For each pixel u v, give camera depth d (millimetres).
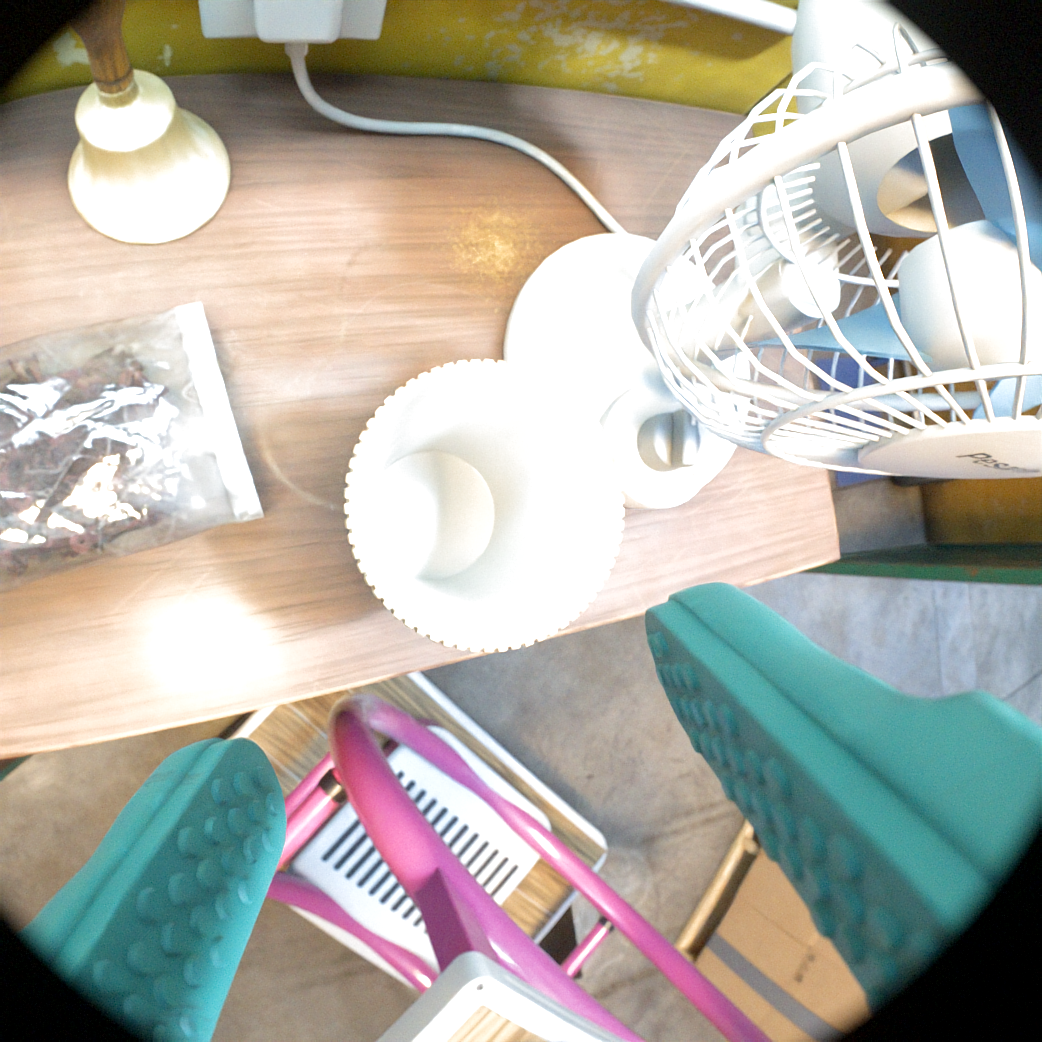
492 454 276
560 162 336
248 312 276
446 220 311
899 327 94
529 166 330
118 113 206
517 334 304
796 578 1619
